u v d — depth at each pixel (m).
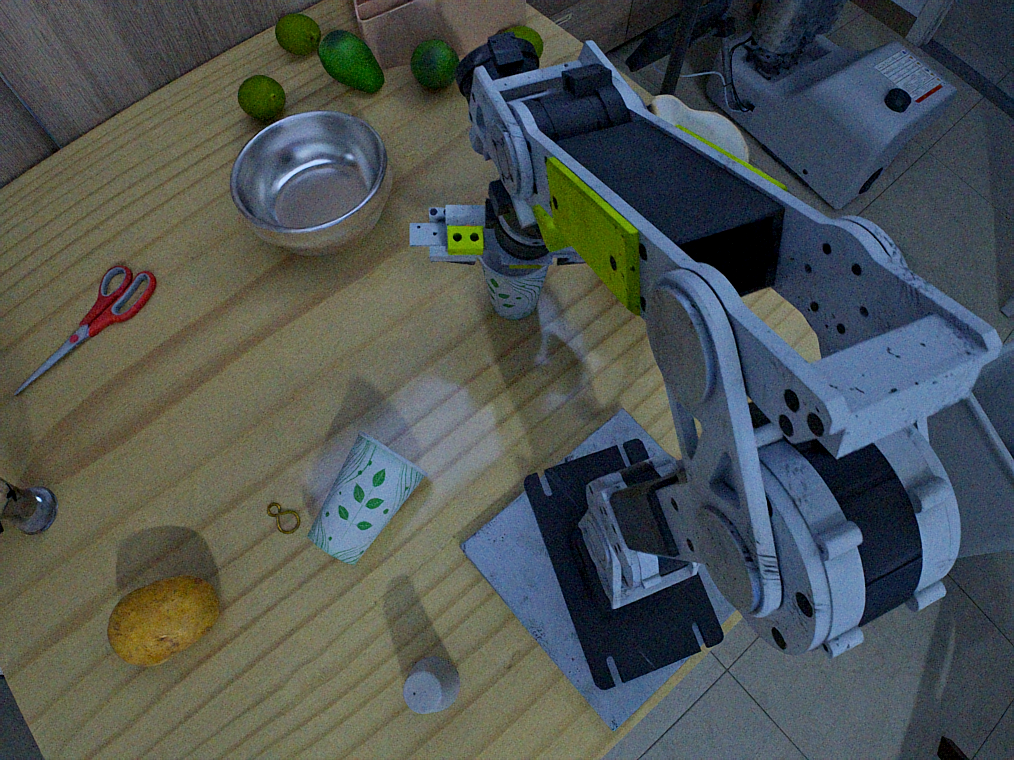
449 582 0.578
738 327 0.175
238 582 0.575
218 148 0.790
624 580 0.438
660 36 1.507
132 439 0.631
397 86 0.832
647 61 1.654
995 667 1.320
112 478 0.613
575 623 0.543
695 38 1.633
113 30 0.782
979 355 0.152
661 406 0.649
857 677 1.325
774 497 0.188
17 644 0.544
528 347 0.675
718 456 0.200
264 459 0.624
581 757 0.518
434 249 0.533
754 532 0.192
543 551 0.578
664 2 1.933
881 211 1.850
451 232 0.493
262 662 0.547
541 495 0.589
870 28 2.221
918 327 0.164
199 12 0.851
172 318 0.688
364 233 0.689
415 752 0.519
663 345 0.207
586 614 0.546
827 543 0.175
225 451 0.627
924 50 2.181
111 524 0.595
